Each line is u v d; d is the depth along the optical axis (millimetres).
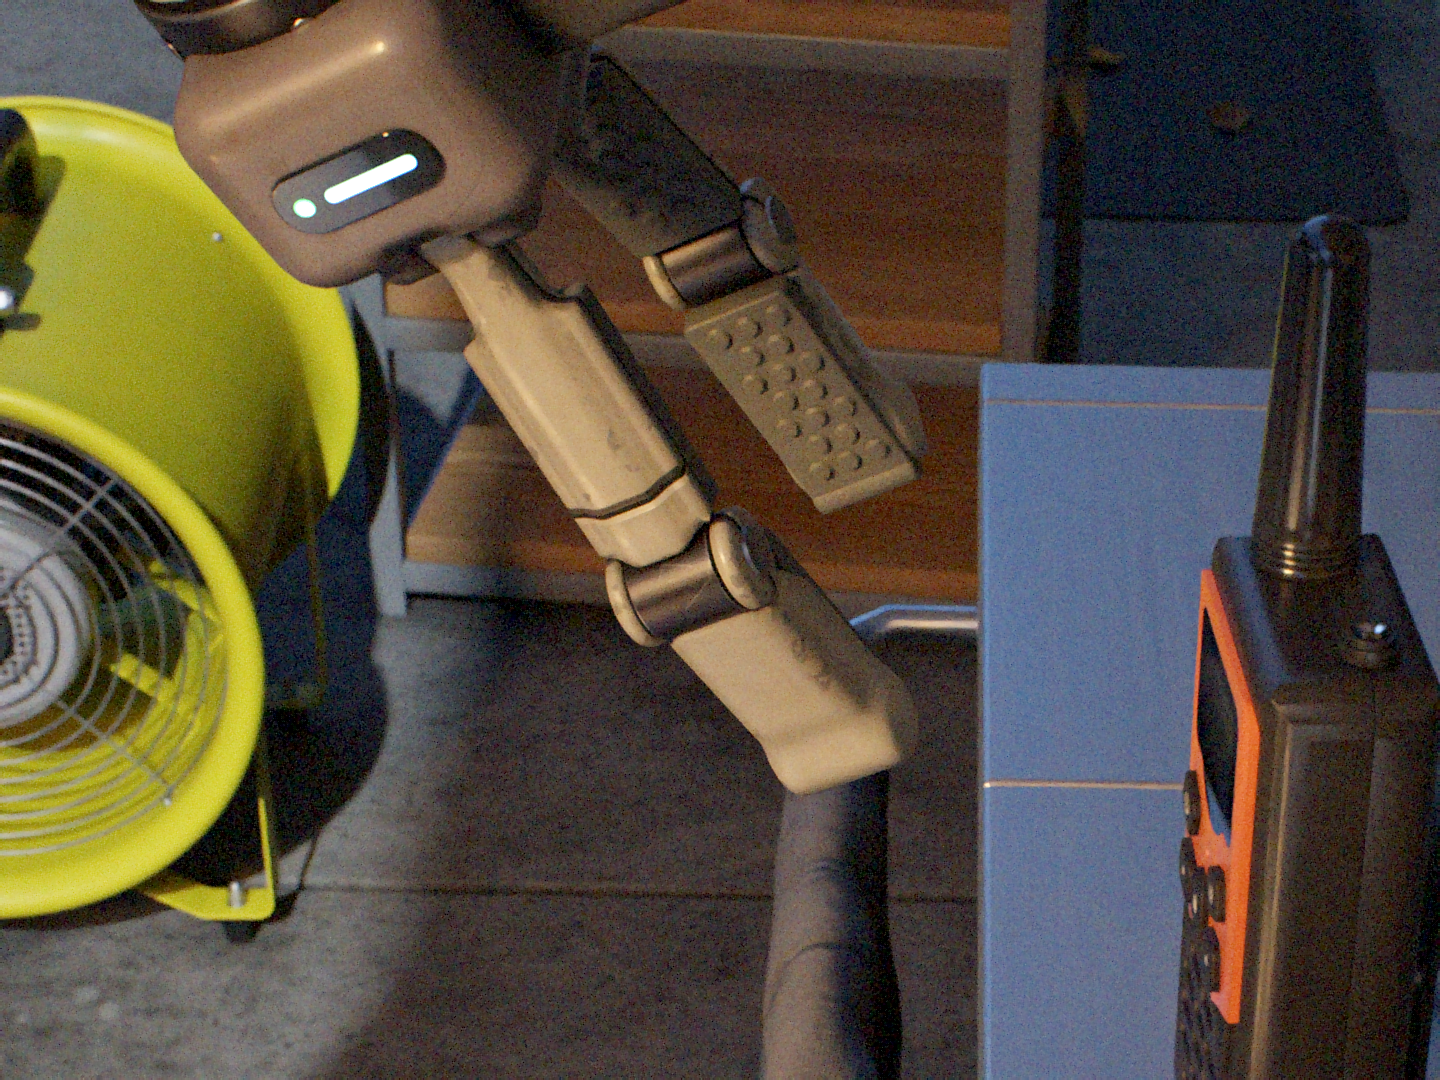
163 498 1991
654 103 419
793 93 2797
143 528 2316
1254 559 592
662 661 2551
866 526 2597
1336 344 566
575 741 2453
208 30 360
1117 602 827
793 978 789
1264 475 583
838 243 2548
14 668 2089
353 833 2345
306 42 356
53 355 2050
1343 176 3364
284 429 2281
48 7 3655
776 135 2721
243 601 2030
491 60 361
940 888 2311
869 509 2620
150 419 2064
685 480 397
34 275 2125
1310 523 582
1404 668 564
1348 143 3433
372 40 352
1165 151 3403
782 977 798
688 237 435
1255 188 3328
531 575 2567
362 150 360
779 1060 768
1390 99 3552
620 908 2280
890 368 2453
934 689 2529
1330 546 584
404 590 2584
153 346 2126
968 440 2722
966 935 2266
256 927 2249
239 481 2144
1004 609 823
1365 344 571
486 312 383
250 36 359
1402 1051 599
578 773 2418
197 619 2359
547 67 372
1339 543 585
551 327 384
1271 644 570
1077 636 813
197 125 360
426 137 359
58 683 2102
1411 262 3205
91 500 2033
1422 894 583
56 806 2203
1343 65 3618
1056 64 3591
